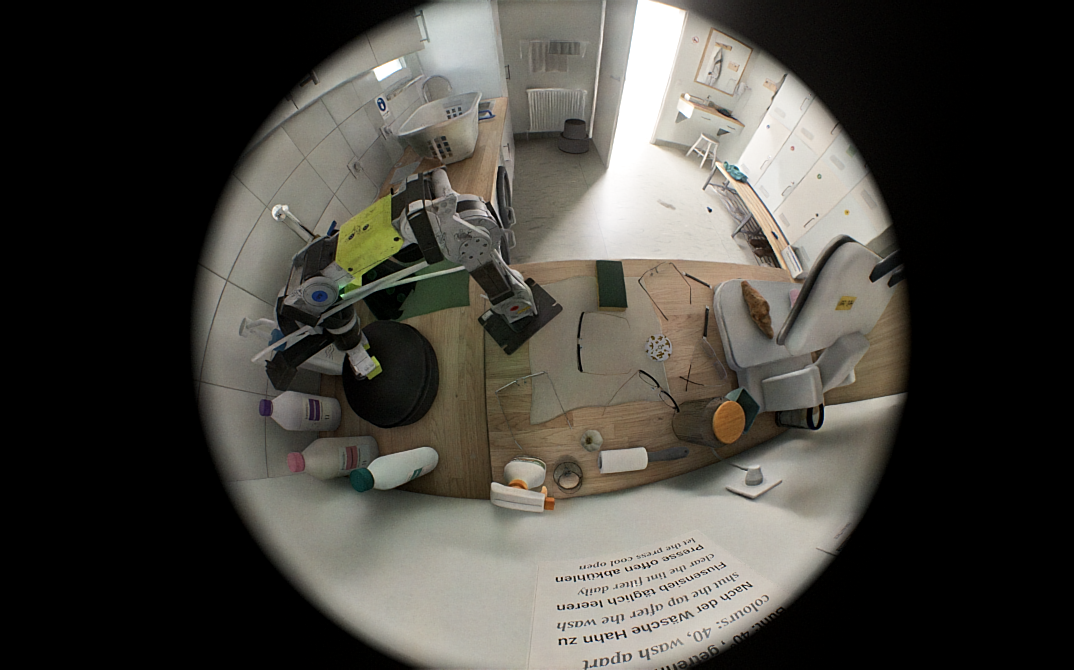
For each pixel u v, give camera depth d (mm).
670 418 507
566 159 2170
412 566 173
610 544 245
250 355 272
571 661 59
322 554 124
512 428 506
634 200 1946
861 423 223
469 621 102
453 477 466
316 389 508
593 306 595
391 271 506
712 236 1837
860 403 317
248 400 248
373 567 145
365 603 83
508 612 121
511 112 1954
